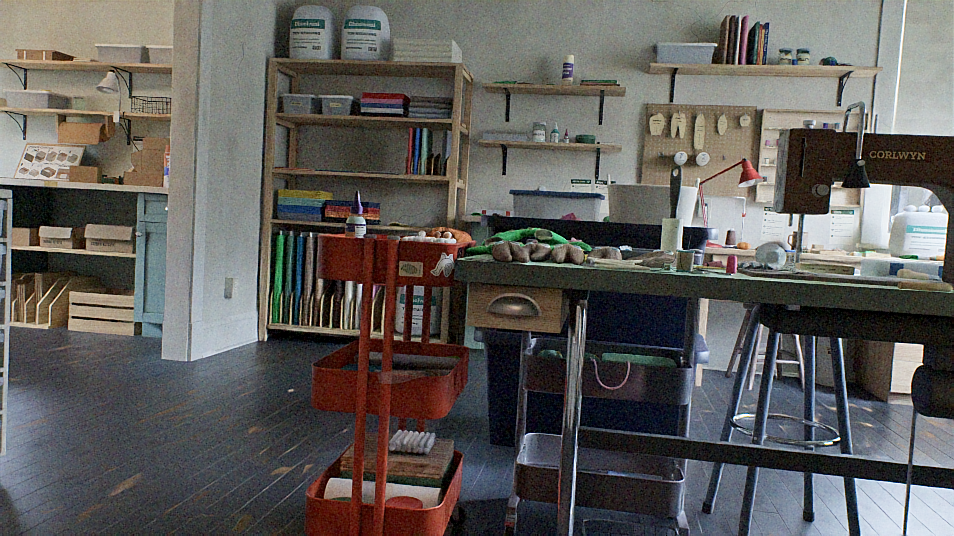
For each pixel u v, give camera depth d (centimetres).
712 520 211.3
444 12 470.5
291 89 489.5
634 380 181.3
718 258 390.7
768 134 440.5
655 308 252.7
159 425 271.3
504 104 466.8
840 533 208.1
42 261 513.2
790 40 436.8
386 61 437.6
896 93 437.1
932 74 425.1
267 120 458.3
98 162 516.1
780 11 437.0
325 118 447.3
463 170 466.6
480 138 470.3
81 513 192.1
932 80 425.3
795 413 348.9
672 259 148.8
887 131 428.6
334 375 155.2
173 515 193.8
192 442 253.9
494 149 469.1
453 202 434.5
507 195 469.1
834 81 433.8
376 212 459.1
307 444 258.4
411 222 477.2
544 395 262.2
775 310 136.8
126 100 510.4
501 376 264.9
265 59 450.6
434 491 167.3
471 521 200.1
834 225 437.3
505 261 134.2
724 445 166.3
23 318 466.1
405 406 153.7
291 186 486.4
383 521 154.8
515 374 263.6
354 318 456.8
